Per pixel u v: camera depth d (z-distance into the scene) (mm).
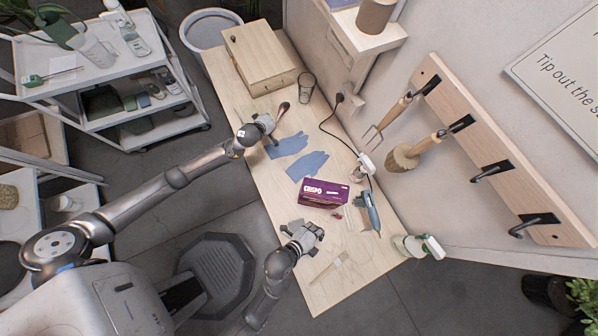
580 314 1438
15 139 1429
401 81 575
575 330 1542
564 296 1459
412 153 549
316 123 992
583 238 342
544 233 390
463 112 437
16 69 1031
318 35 876
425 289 1600
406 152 576
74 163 1717
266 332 1431
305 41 1007
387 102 659
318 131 978
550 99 322
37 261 459
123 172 1723
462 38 400
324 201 707
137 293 554
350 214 858
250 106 996
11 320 402
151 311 555
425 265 1659
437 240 706
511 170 398
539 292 1528
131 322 482
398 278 1611
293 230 800
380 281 1594
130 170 1733
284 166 907
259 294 610
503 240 489
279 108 980
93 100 1388
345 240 822
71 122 1204
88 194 1504
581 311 1448
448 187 574
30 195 1108
